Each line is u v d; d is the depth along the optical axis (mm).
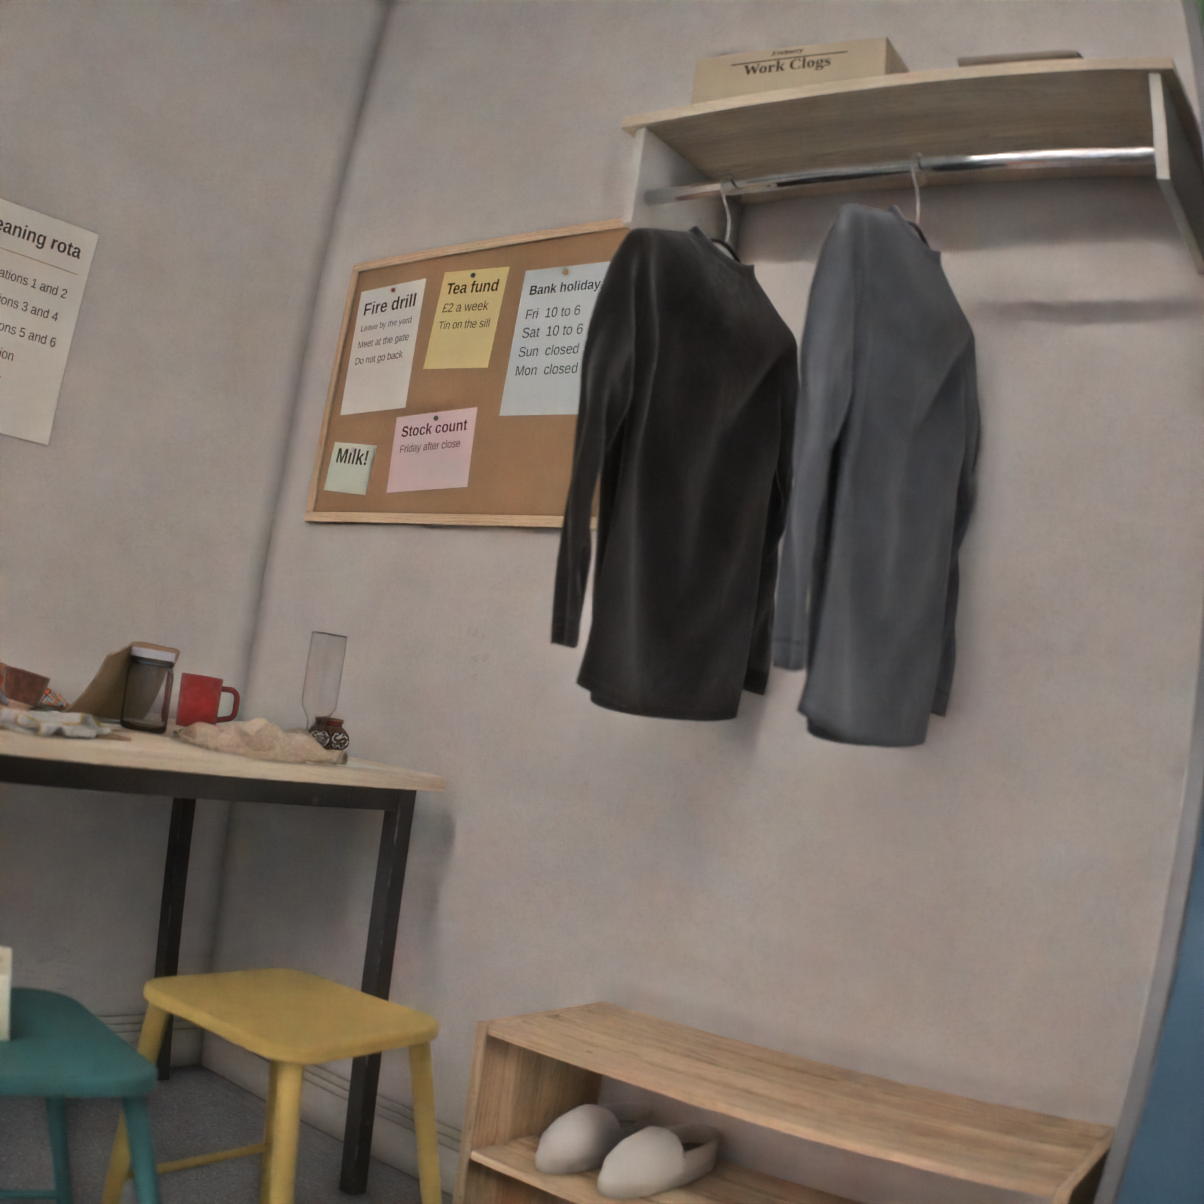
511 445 2167
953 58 1754
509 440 2171
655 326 1507
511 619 2118
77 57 2019
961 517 1625
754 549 1724
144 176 2198
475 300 2278
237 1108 2220
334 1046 1331
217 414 2412
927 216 1753
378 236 2500
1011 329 1651
